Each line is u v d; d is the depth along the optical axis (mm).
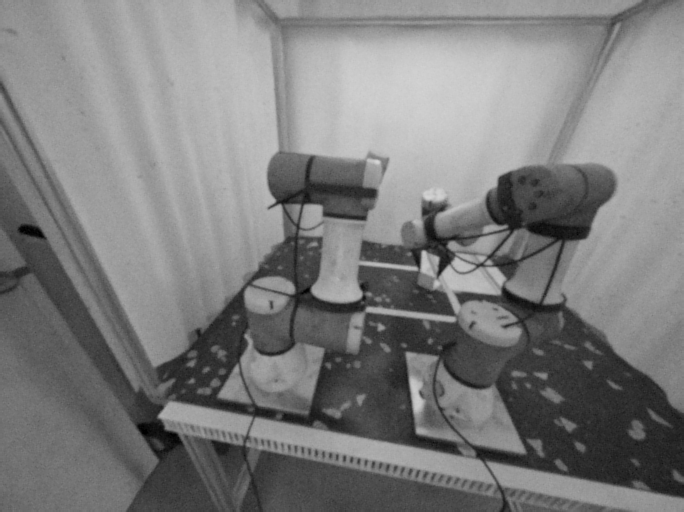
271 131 928
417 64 841
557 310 396
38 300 636
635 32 676
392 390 503
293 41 865
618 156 682
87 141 346
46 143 312
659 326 539
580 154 798
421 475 400
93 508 835
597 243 733
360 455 401
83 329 881
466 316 385
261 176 891
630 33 690
